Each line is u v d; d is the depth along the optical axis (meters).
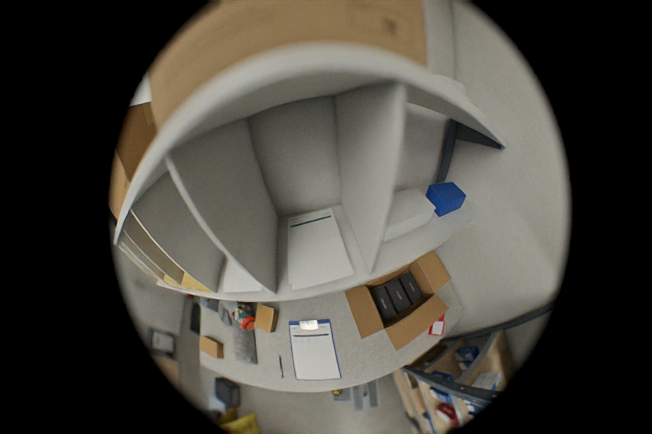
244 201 0.210
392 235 0.339
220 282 0.244
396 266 0.291
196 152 0.077
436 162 0.538
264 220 0.299
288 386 0.228
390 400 0.358
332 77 0.075
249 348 0.329
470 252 0.425
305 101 0.241
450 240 0.583
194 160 0.076
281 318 0.510
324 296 0.614
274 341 0.407
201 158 0.089
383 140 0.124
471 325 0.299
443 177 0.531
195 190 0.081
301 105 0.244
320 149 0.331
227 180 0.155
